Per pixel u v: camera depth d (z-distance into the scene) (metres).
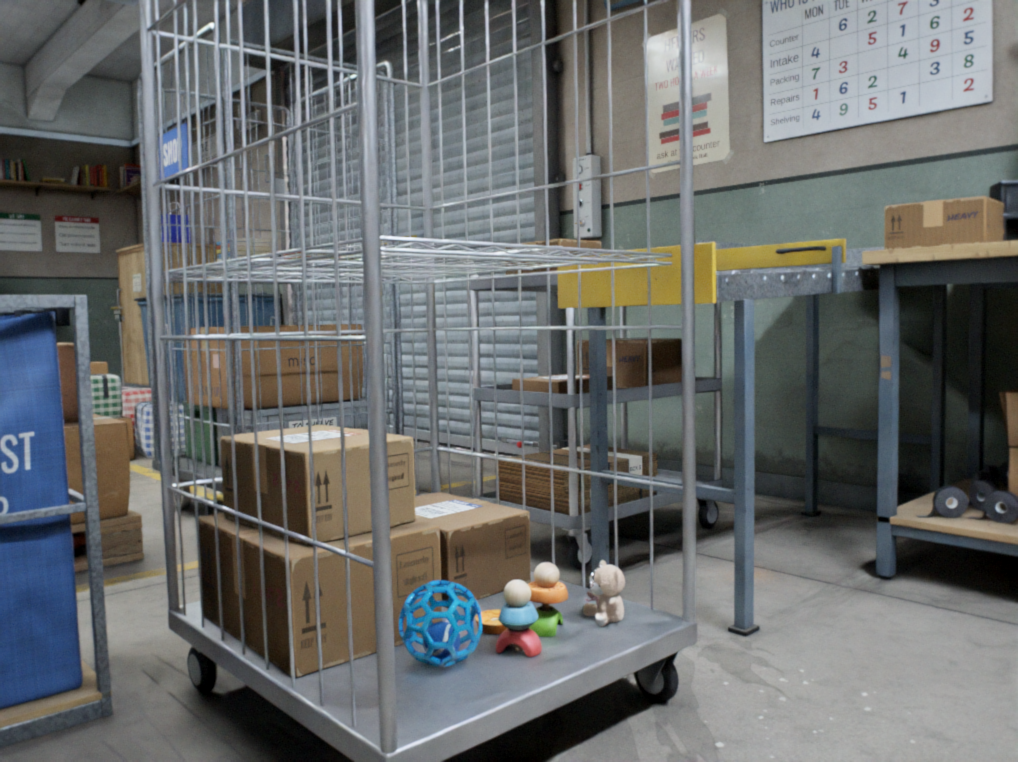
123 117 8.556
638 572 2.403
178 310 5.871
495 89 4.389
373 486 1.073
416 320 5.030
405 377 5.148
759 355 3.382
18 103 7.894
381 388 1.065
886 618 1.983
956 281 2.084
